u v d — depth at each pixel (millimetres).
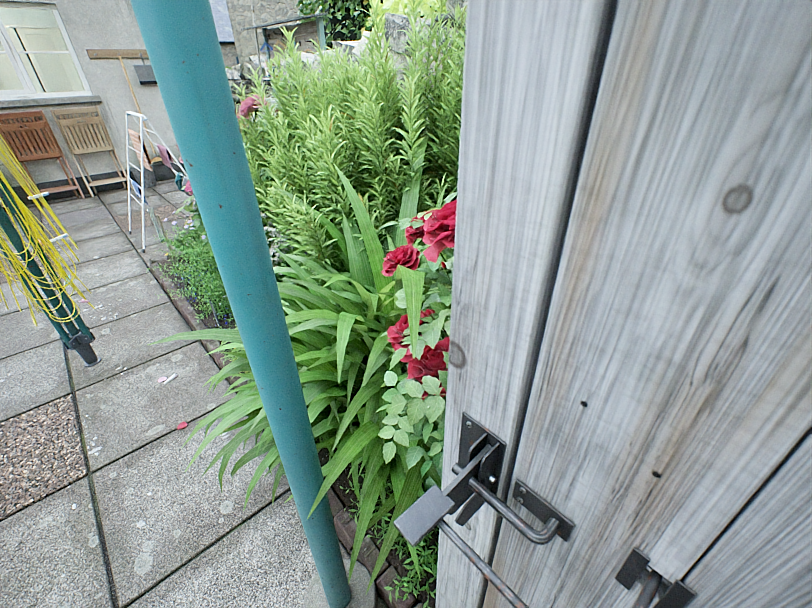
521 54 226
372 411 1026
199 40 345
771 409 200
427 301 724
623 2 182
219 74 369
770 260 177
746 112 165
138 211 4282
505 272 299
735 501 232
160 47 338
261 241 466
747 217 178
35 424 1702
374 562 1121
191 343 2187
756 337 193
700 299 205
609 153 211
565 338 280
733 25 158
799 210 164
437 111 1673
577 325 269
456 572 608
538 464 357
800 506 207
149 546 1251
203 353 2095
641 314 232
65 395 1859
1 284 2859
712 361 212
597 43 200
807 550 213
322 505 772
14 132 4330
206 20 347
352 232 1581
